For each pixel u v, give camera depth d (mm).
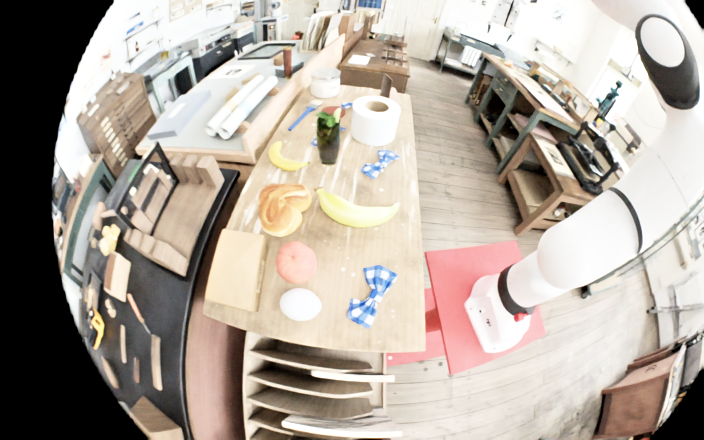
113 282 147
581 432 531
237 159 577
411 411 833
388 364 997
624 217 173
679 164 88
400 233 524
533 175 1996
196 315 334
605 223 195
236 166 628
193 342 288
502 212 1898
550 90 1985
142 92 798
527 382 981
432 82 3435
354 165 627
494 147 2551
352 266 450
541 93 1823
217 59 1780
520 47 3712
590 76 3297
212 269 311
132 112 745
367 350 350
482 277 563
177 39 1197
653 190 132
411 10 3319
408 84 3153
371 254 477
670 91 70
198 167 393
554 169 1363
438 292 519
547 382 968
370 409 490
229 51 1956
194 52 1336
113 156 609
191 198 418
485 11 3171
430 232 1612
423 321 407
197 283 345
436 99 3010
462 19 3395
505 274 434
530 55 3830
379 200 570
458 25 3520
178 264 296
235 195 552
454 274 558
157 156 528
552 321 1303
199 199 424
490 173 2205
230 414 296
